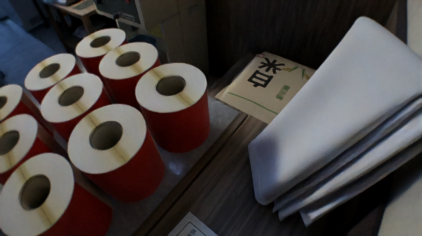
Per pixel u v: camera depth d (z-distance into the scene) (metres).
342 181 0.185
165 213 0.290
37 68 0.346
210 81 1.638
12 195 0.196
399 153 0.150
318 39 0.999
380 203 0.169
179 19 1.096
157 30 1.279
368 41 0.177
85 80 0.313
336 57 0.207
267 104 0.759
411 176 0.150
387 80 0.153
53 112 0.273
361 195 0.237
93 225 0.237
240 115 0.394
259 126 0.377
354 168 0.176
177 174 0.323
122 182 0.243
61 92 0.299
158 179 0.302
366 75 0.174
